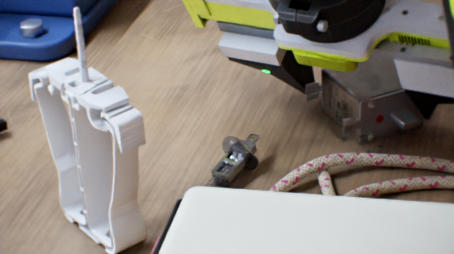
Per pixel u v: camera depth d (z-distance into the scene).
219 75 0.717
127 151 0.506
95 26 0.798
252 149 0.605
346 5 0.528
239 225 0.410
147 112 0.680
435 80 0.565
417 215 0.408
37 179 0.619
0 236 0.572
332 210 0.415
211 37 0.769
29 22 0.758
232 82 0.708
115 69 0.735
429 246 0.391
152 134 0.656
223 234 0.406
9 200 0.602
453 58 0.213
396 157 0.603
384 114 0.626
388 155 0.604
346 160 0.598
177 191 0.600
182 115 0.674
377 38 0.560
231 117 0.668
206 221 0.414
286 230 0.405
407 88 0.584
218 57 0.741
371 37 0.556
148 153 0.637
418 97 0.596
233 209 0.420
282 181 0.585
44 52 0.746
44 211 0.590
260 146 0.636
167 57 0.746
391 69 0.647
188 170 0.618
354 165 0.611
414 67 0.562
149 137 0.653
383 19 0.559
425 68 0.559
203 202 0.425
